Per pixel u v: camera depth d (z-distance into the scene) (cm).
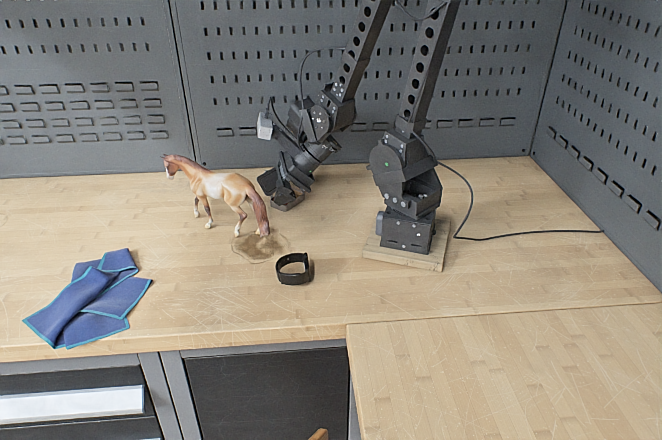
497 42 108.1
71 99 106.4
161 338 74.7
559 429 61.3
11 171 114.3
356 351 71.8
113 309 77.7
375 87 111.2
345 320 77.0
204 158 116.9
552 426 61.7
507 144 122.3
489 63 110.5
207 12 99.4
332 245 93.4
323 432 75.7
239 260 89.7
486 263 88.9
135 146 113.7
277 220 100.6
